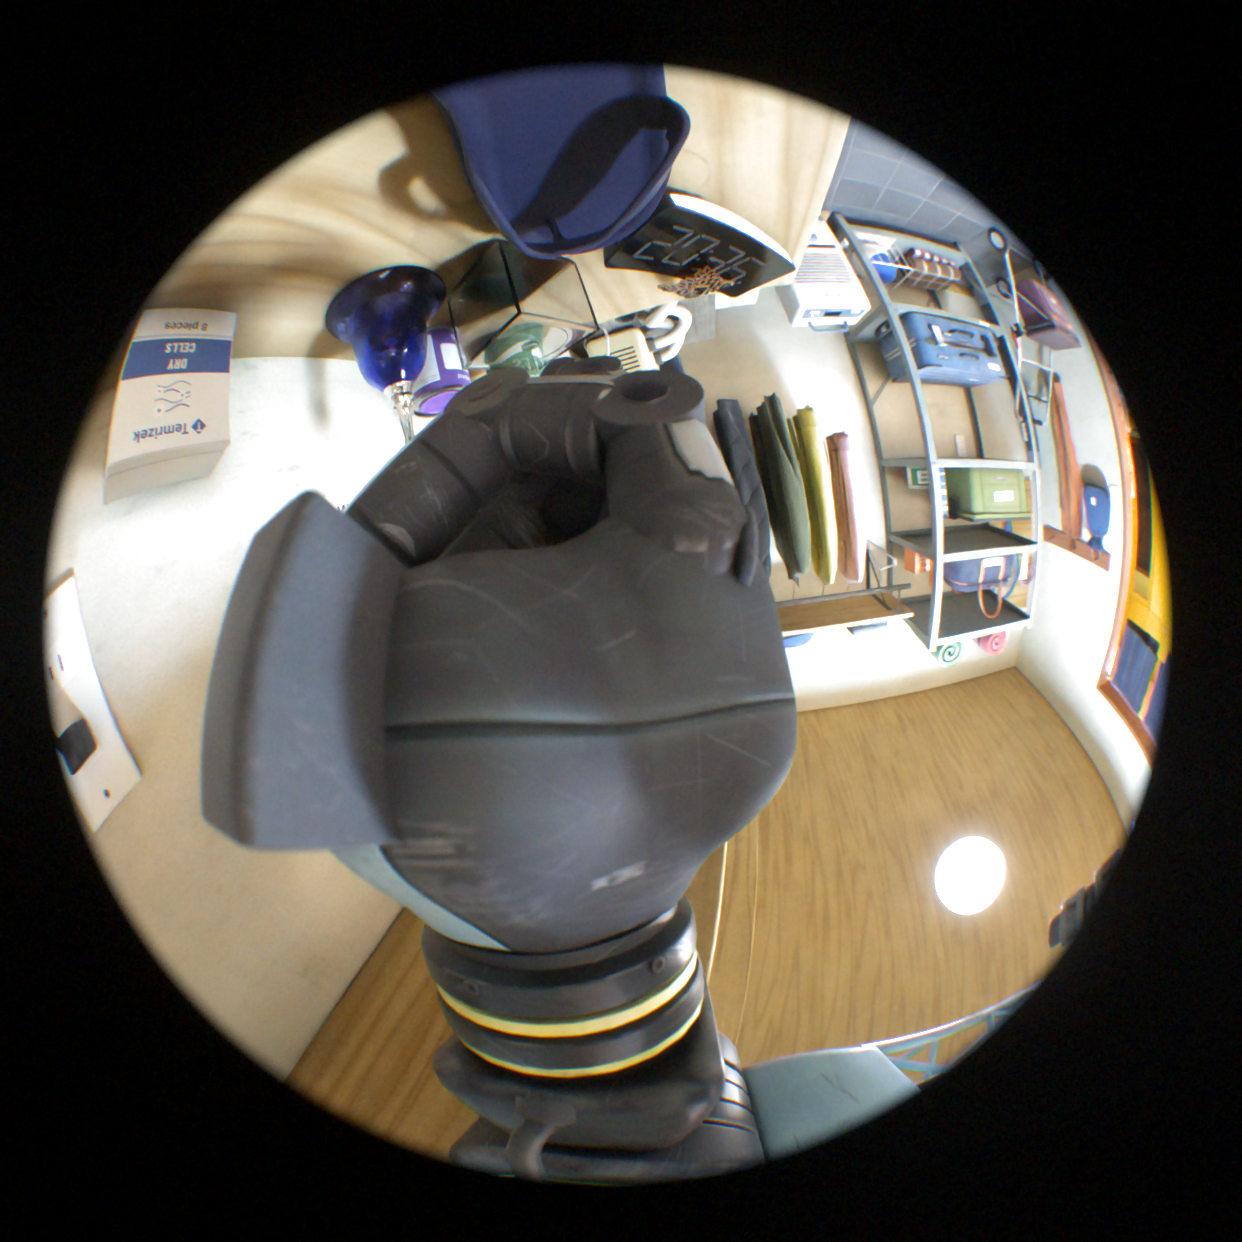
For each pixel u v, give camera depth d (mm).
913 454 1082
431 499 63
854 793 1173
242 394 107
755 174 62
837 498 1129
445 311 191
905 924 536
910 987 301
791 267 151
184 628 91
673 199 89
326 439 190
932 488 797
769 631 50
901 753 1224
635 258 151
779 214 101
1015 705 966
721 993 346
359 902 156
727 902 535
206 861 63
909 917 550
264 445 138
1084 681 463
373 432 235
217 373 61
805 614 1417
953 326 447
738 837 683
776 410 881
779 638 53
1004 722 948
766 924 814
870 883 768
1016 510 657
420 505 62
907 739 1275
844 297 603
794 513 971
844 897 774
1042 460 599
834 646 1603
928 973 302
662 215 100
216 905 52
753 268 164
